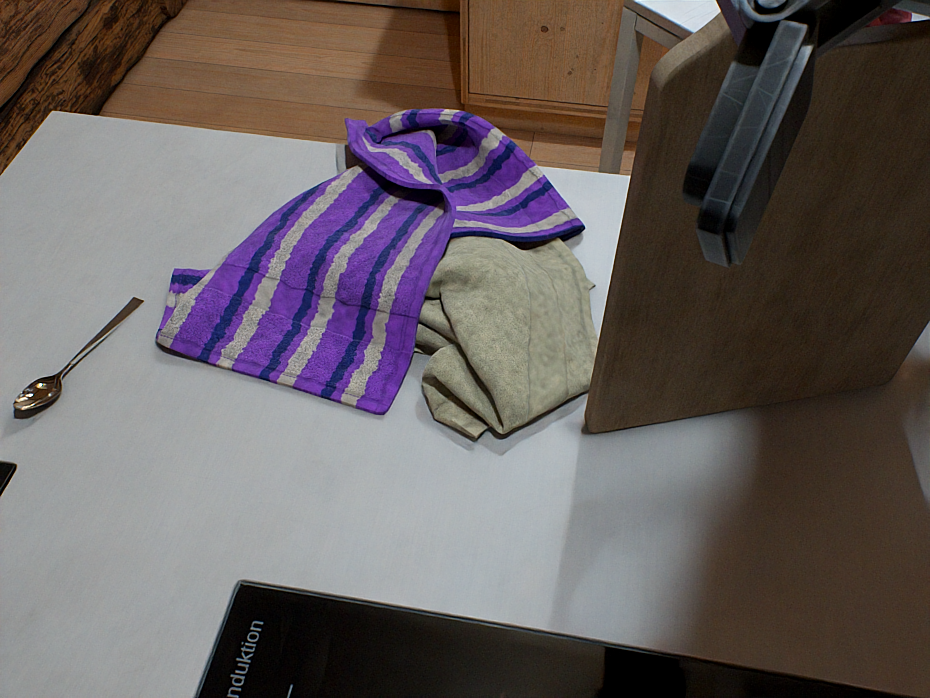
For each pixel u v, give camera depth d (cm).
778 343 55.0
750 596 52.1
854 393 61.5
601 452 58.4
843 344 56.6
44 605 51.9
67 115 82.2
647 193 42.3
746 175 15.6
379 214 69.4
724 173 15.6
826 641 50.4
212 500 56.2
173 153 78.7
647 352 52.9
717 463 57.9
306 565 53.4
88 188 75.6
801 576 52.9
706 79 37.7
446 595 52.1
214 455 58.4
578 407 60.8
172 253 70.6
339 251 65.9
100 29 228.1
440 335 62.6
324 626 50.9
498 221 70.9
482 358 59.2
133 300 67.2
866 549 54.0
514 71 209.5
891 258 50.4
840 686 48.8
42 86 207.5
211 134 80.4
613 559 53.5
